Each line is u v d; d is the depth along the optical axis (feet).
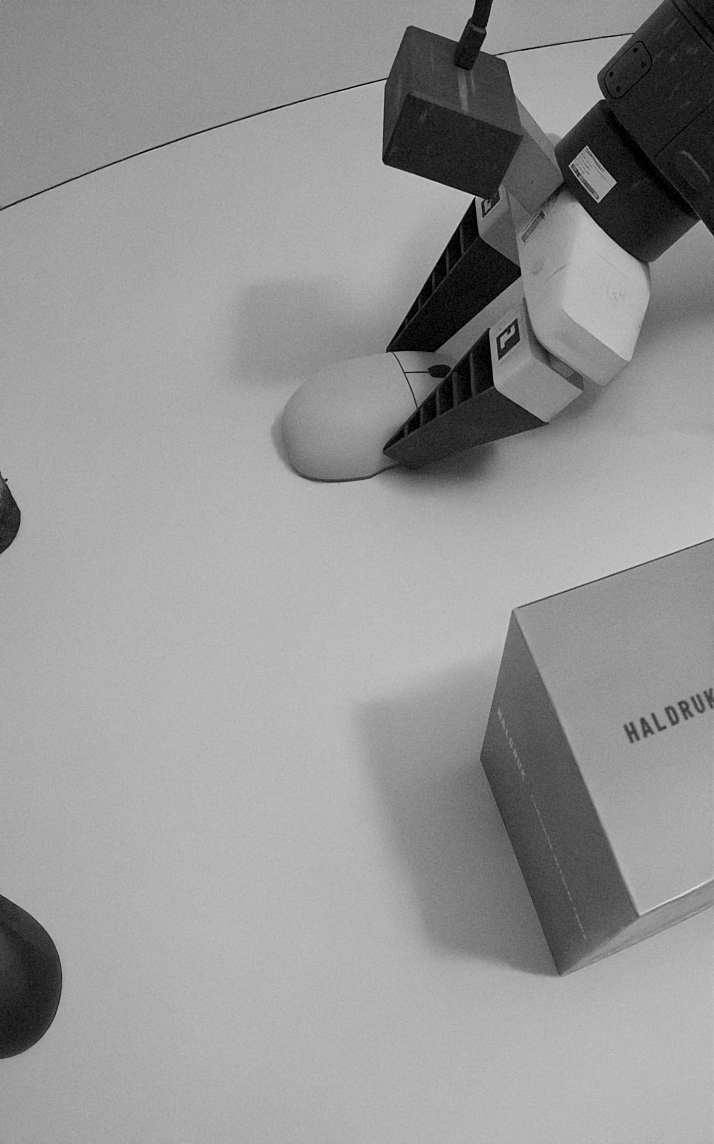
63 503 1.438
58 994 1.020
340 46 1.977
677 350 1.556
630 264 1.056
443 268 1.426
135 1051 1.000
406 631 1.288
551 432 1.464
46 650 1.298
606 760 0.766
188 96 1.916
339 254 1.723
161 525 1.403
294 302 1.654
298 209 1.811
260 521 1.398
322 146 1.941
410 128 0.938
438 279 1.422
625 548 1.342
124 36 1.715
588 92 2.059
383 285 1.668
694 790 0.745
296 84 2.018
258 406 1.521
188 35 1.785
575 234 1.020
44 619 1.325
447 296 1.396
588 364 1.062
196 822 1.156
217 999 1.034
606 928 0.786
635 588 0.853
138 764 1.201
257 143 1.964
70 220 1.856
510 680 0.920
